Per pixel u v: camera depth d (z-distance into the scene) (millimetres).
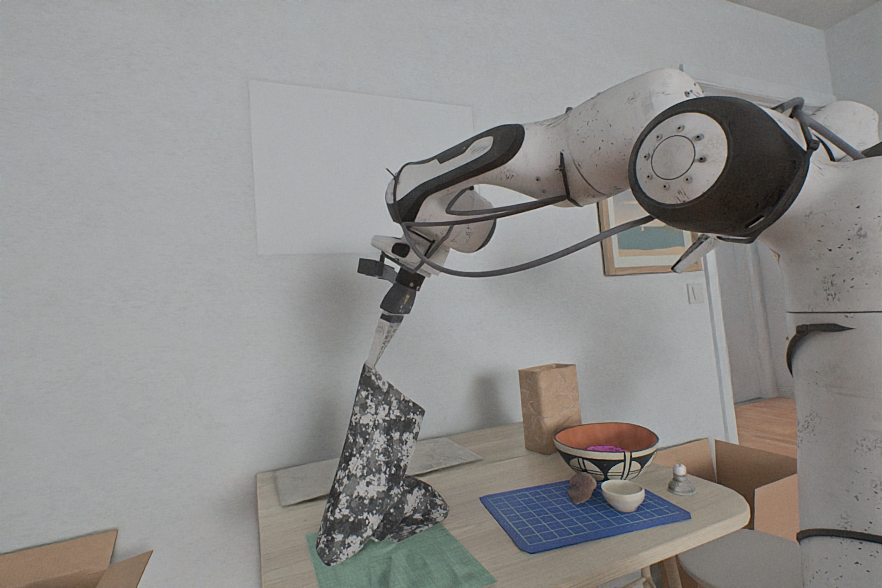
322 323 1256
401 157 1398
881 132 2149
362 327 1299
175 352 1110
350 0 1383
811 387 317
